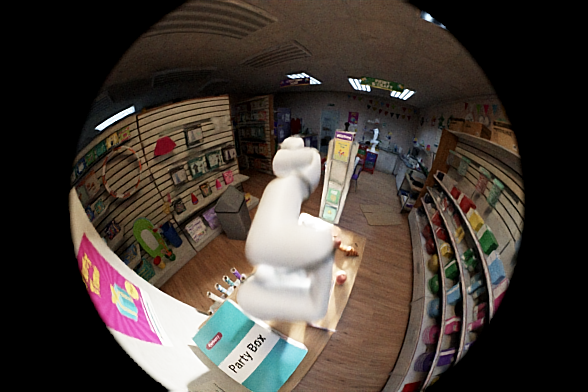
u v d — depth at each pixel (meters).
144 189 1.024
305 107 5.218
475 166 0.625
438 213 1.270
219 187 2.029
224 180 2.134
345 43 0.869
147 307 0.175
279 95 5.420
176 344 0.146
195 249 1.619
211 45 0.662
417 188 2.086
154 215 1.237
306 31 0.709
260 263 0.177
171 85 1.252
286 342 0.308
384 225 2.239
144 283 0.270
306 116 5.454
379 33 0.434
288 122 5.847
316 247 0.165
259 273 0.370
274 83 3.389
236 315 0.378
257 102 2.813
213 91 2.990
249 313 0.180
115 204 0.597
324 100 4.628
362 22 0.354
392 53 0.720
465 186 0.870
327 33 0.709
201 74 1.358
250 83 3.061
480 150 0.474
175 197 1.531
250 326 0.349
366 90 2.944
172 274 1.234
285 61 1.582
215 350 0.223
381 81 1.479
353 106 4.192
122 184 0.676
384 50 0.734
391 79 1.614
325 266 0.163
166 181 1.330
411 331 0.603
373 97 3.561
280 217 0.204
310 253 0.163
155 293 0.306
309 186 0.285
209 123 1.627
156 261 1.112
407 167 2.693
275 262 0.169
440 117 1.511
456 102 0.744
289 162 0.351
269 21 0.455
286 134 6.083
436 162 1.498
